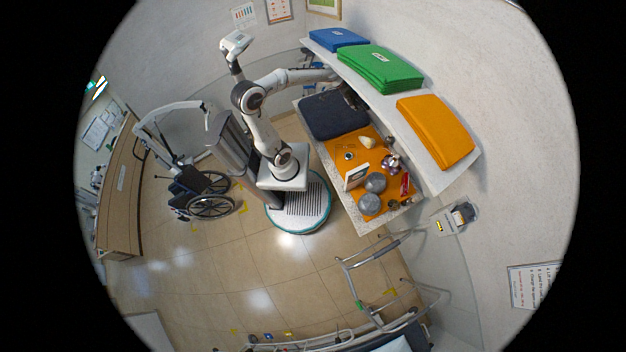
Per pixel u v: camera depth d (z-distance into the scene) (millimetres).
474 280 419
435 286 824
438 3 195
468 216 446
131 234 1041
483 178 384
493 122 279
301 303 1231
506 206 277
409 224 1059
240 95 402
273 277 1361
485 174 371
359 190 827
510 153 239
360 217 770
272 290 1290
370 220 761
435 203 720
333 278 1364
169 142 1437
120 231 762
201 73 1093
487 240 372
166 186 1818
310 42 686
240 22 866
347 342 629
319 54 603
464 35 211
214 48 957
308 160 984
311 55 1271
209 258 1393
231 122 630
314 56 1381
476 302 349
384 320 1076
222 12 661
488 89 246
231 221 1624
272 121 2220
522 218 194
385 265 1395
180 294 1024
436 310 800
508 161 254
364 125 990
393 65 458
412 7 296
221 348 688
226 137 596
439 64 385
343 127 955
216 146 559
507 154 253
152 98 833
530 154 156
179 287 1083
